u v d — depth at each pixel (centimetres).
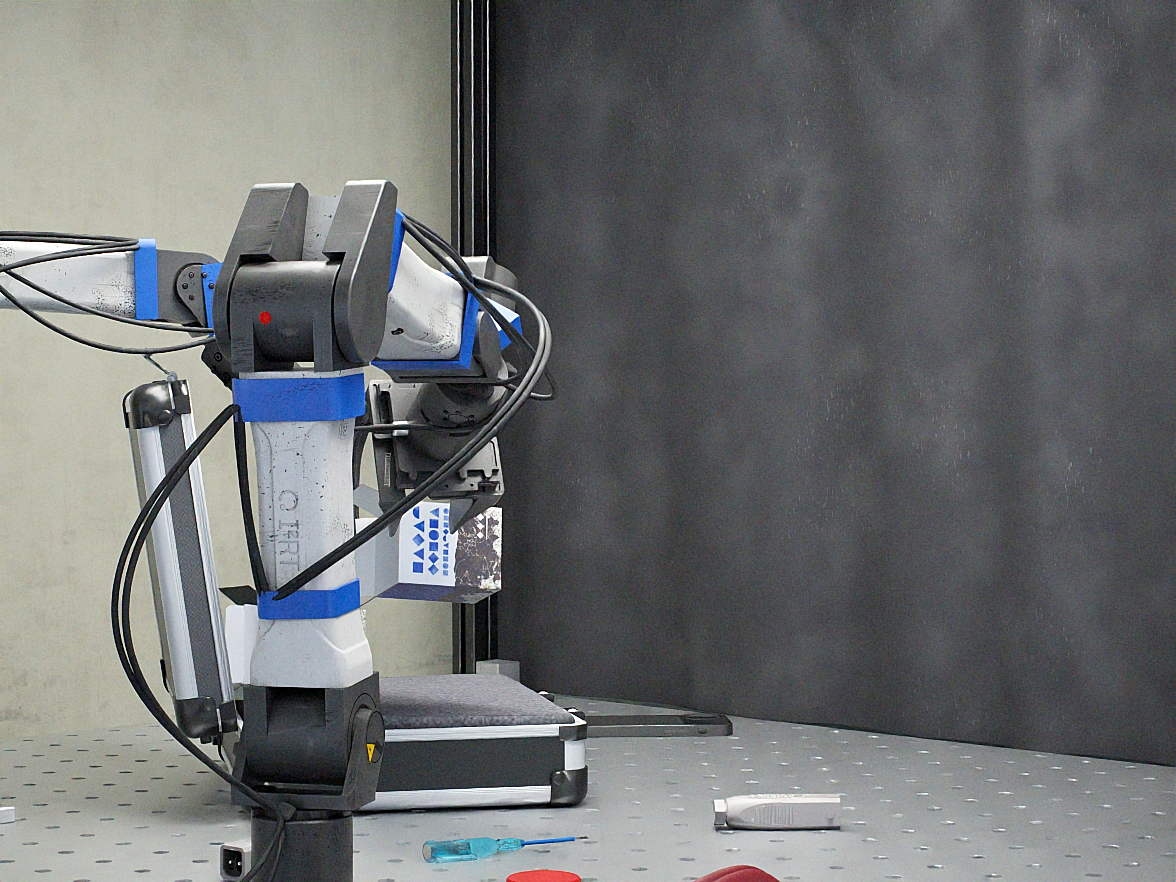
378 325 141.8
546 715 191.4
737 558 250.2
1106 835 177.6
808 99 245.1
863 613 240.7
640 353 262.7
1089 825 182.0
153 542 184.5
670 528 259.4
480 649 274.4
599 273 267.4
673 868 165.4
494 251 275.8
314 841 138.6
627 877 162.2
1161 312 213.9
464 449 139.8
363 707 143.2
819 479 244.6
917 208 233.5
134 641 268.9
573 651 269.4
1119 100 217.6
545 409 272.5
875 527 238.6
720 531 252.1
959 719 231.0
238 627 193.3
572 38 269.2
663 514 260.4
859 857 169.3
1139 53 215.7
